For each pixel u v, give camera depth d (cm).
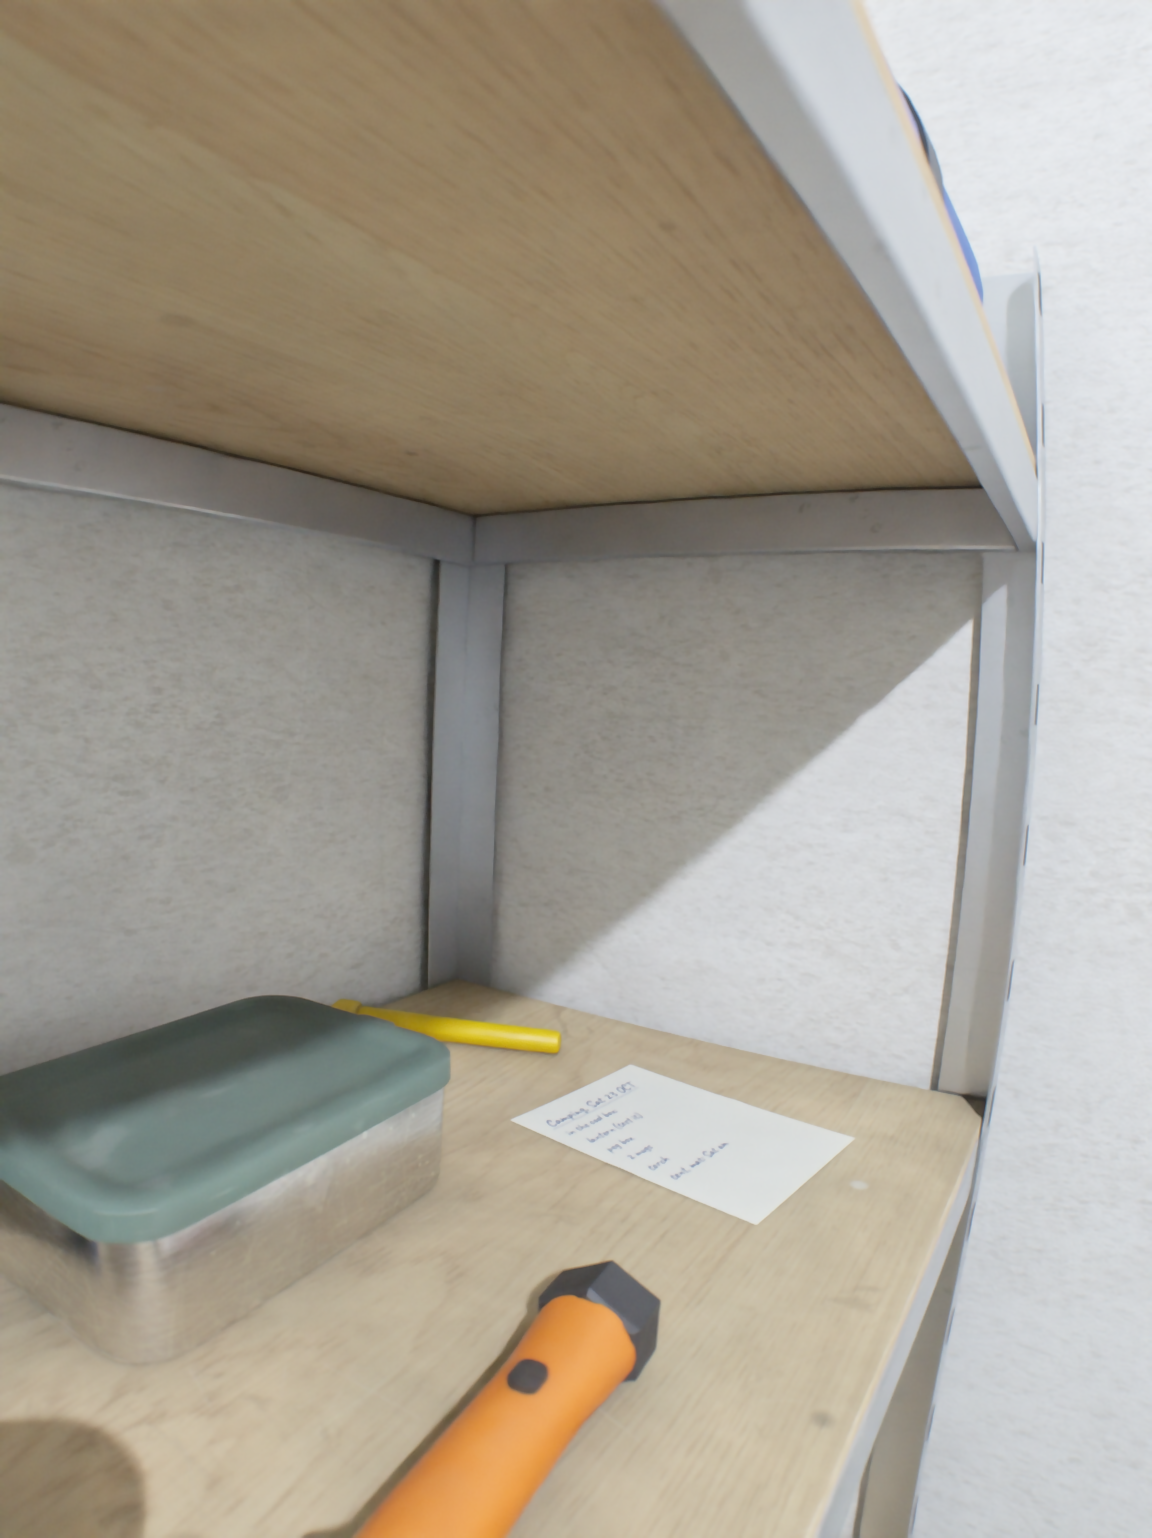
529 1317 30.2
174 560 47.7
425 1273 32.5
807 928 55.9
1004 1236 49.3
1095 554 45.9
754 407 37.2
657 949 61.7
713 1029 59.6
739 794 58.1
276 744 55.1
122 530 44.8
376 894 63.6
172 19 14.0
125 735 46.1
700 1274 33.1
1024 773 47.6
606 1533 20.9
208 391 36.4
